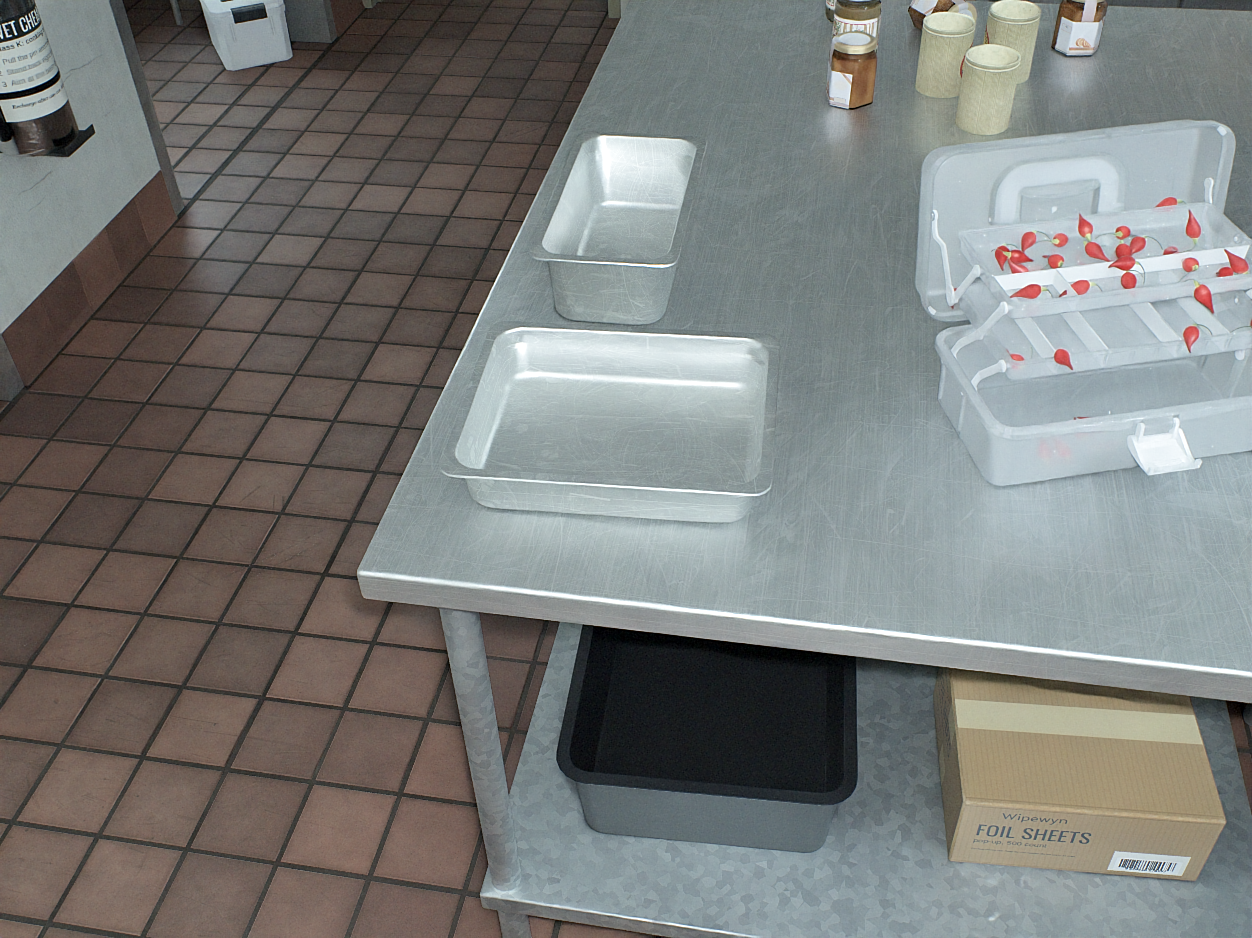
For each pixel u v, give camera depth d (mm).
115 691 2232
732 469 1275
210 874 1948
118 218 3251
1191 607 1116
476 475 1185
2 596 2423
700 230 1641
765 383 1284
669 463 1285
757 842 1659
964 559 1170
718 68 2030
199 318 3137
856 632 1111
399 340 3037
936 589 1142
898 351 1424
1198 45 2041
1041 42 2069
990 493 1238
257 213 3535
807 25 2154
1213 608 1115
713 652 1930
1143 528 1194
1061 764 1595
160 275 3299
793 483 1258
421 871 1941
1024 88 1938
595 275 1429
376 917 1885
